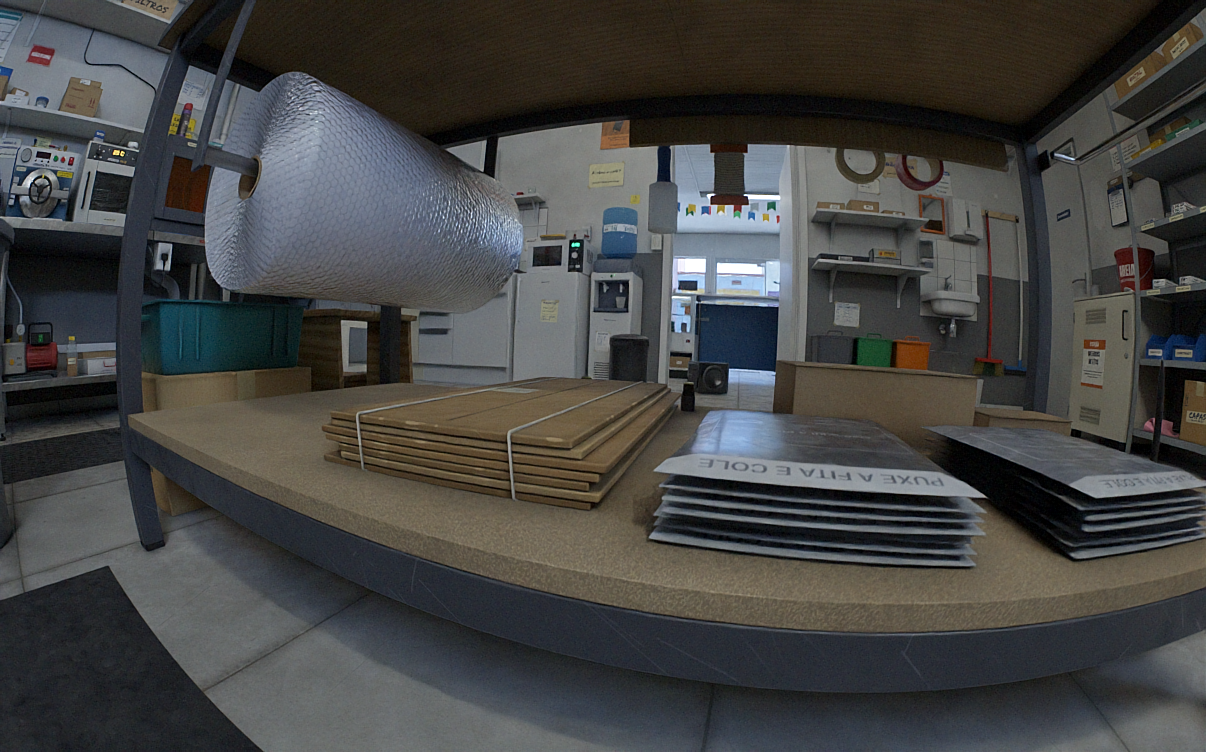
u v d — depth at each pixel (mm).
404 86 725
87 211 918
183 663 269
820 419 417
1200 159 602
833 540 221
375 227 489
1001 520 244
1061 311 2202
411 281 624
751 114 778
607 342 3139
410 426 320
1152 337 1080
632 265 3062
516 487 301
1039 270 611
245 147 410
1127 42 209
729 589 193
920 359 2575
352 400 724
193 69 1408
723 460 252
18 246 649
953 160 674
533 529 256
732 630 190
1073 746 172
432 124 912
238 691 270
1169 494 148
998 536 219
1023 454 256
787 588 191
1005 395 2643
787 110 740
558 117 872
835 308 3004
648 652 203
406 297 660
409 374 1363
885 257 2664
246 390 759
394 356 1051
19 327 655
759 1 480
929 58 502
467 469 311
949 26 407
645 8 528
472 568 228
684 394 781
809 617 179
